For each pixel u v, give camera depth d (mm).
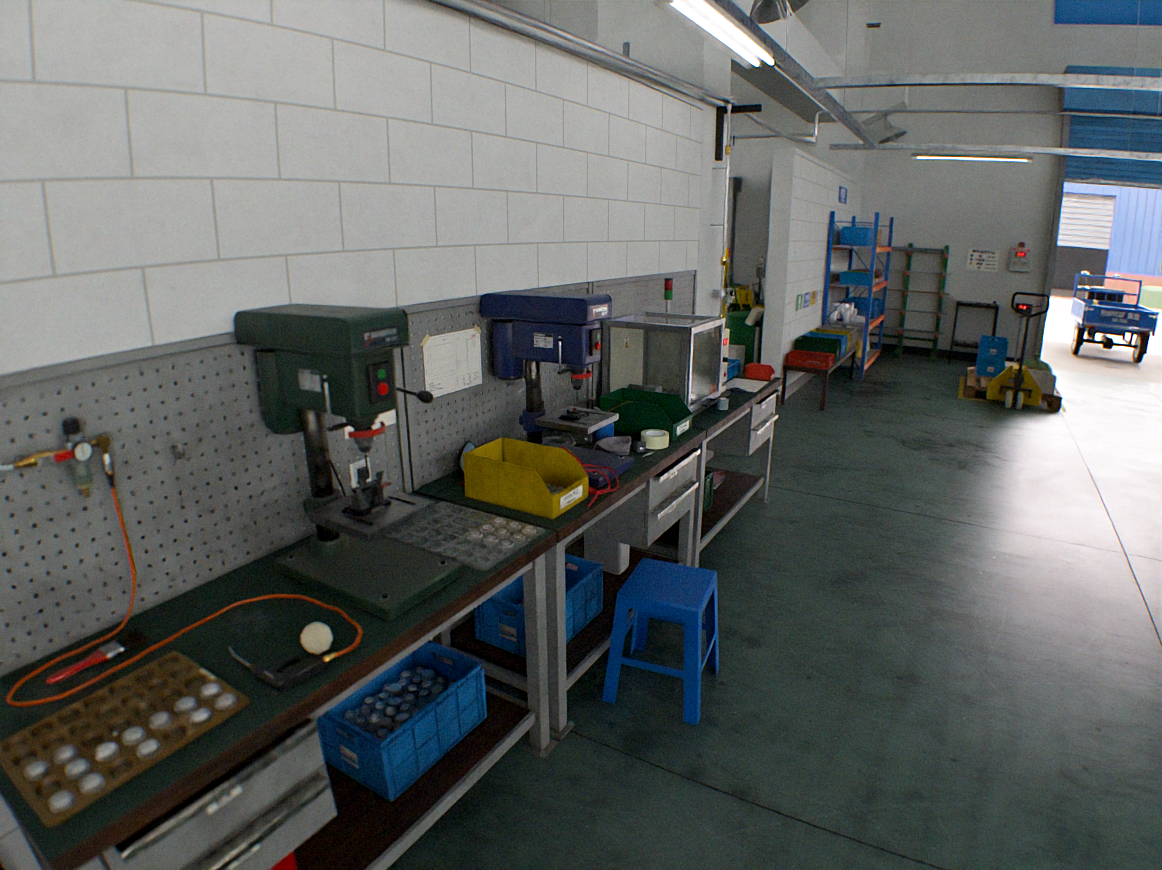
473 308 2366
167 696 1193
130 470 1411
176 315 1481
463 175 2247
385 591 1537
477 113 2247
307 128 1689
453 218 2244
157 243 1407
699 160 3970
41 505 1246
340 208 1836
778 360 6412
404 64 1926
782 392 6520
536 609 1969
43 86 1119
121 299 1360
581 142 2836
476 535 1901
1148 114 6790
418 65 1975
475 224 2346
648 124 3336
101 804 924
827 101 4464
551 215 2738
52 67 1123
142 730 1075
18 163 1115
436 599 1574
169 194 1408
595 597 2612
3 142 1081
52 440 1250
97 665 1267
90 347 1319
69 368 1253
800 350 6667
